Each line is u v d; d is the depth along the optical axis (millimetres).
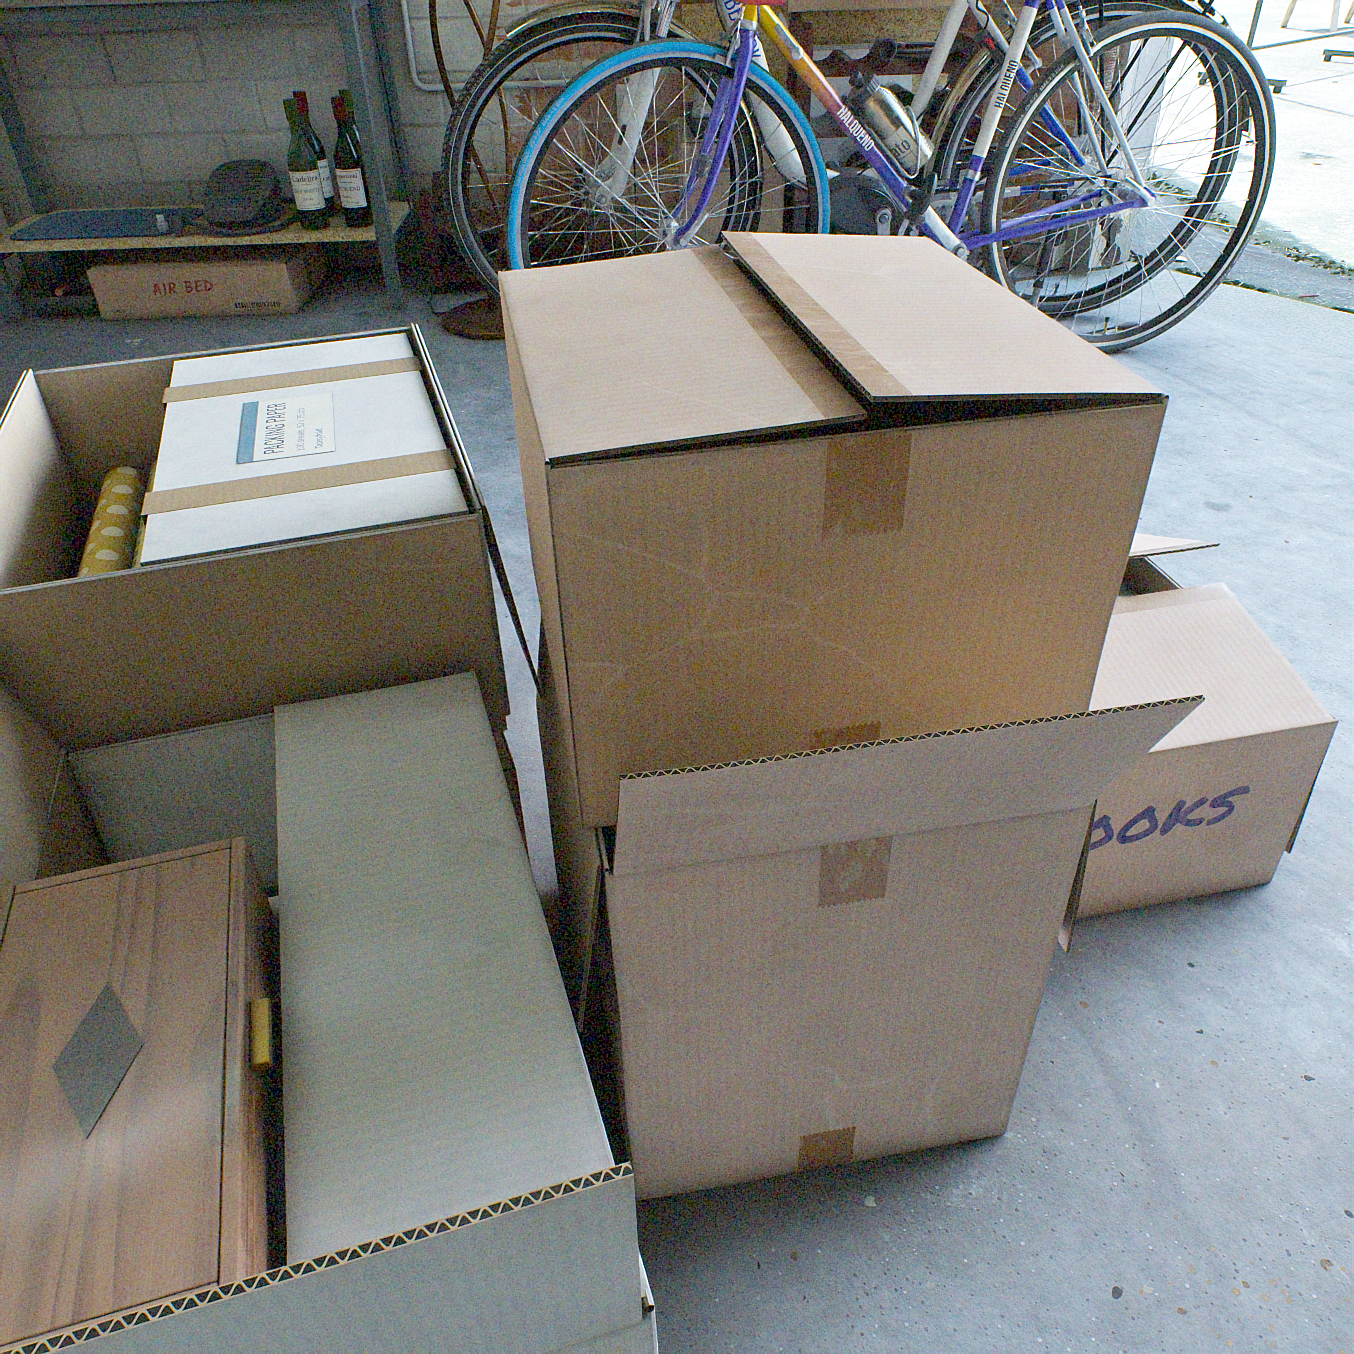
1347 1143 944
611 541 596
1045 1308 842
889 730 715
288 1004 651
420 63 2943
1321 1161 932
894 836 713
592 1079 1016
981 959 806
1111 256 2425
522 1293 440
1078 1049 1027
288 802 796
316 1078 610
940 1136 941
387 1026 637
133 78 2952
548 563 648
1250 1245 877
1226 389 2317
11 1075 564
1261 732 1044
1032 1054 1024
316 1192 556
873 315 706
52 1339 358
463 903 713
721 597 631
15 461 1059
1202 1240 881
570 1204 398
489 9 2873
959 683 704
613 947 729
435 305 2946
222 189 2898
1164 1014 1056
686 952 742
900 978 802
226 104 2993
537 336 719
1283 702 1069
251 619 862
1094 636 706
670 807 588
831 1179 931
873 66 2554
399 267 3368
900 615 663
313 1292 382
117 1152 527
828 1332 833
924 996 820
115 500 1170
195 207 3091
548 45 2236
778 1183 929
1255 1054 1018
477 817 779
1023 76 2299
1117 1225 893
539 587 888
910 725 716
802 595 640
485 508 883
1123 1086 995
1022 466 618
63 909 656
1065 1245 881
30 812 773
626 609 623
